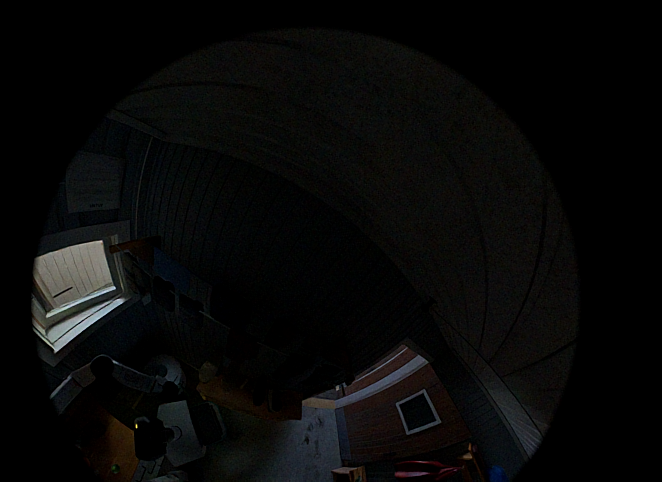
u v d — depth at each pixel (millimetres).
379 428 1083
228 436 855
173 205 335
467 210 69
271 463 798
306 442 1220
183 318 324
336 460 1074
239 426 1028
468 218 76
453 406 560
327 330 728
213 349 917
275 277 564
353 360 914
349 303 628
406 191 138
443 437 441
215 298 458
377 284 569
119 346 330
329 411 1857
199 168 270
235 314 499
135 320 475
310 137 134
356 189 250
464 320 299
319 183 334
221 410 1064
